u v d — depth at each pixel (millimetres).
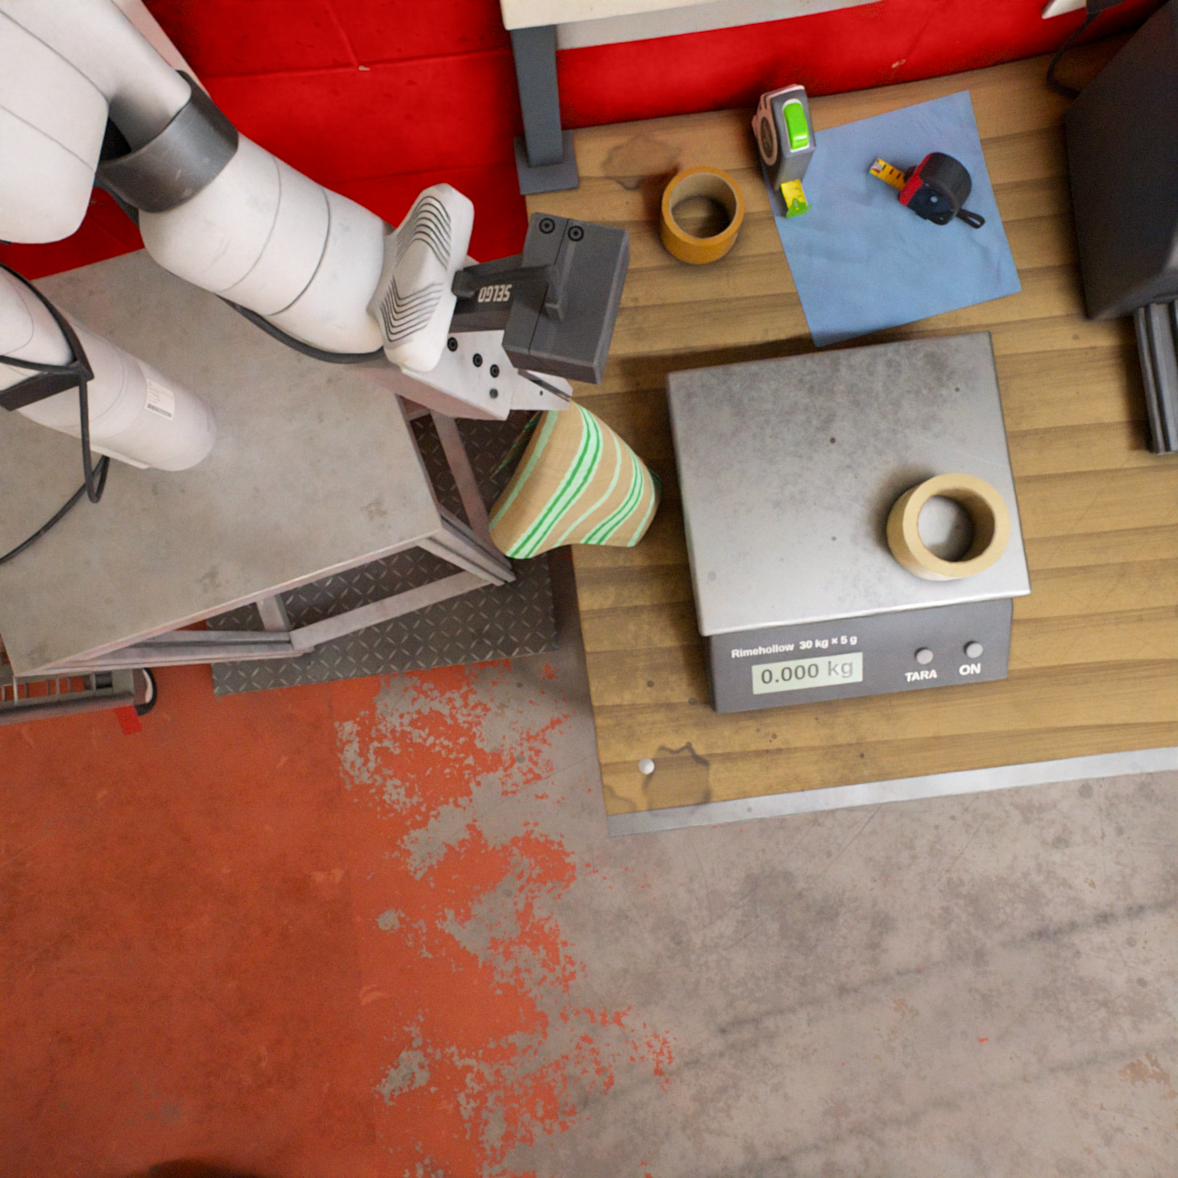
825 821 1814
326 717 1828
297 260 393
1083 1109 1781
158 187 356
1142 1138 1779
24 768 1822
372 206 1137
